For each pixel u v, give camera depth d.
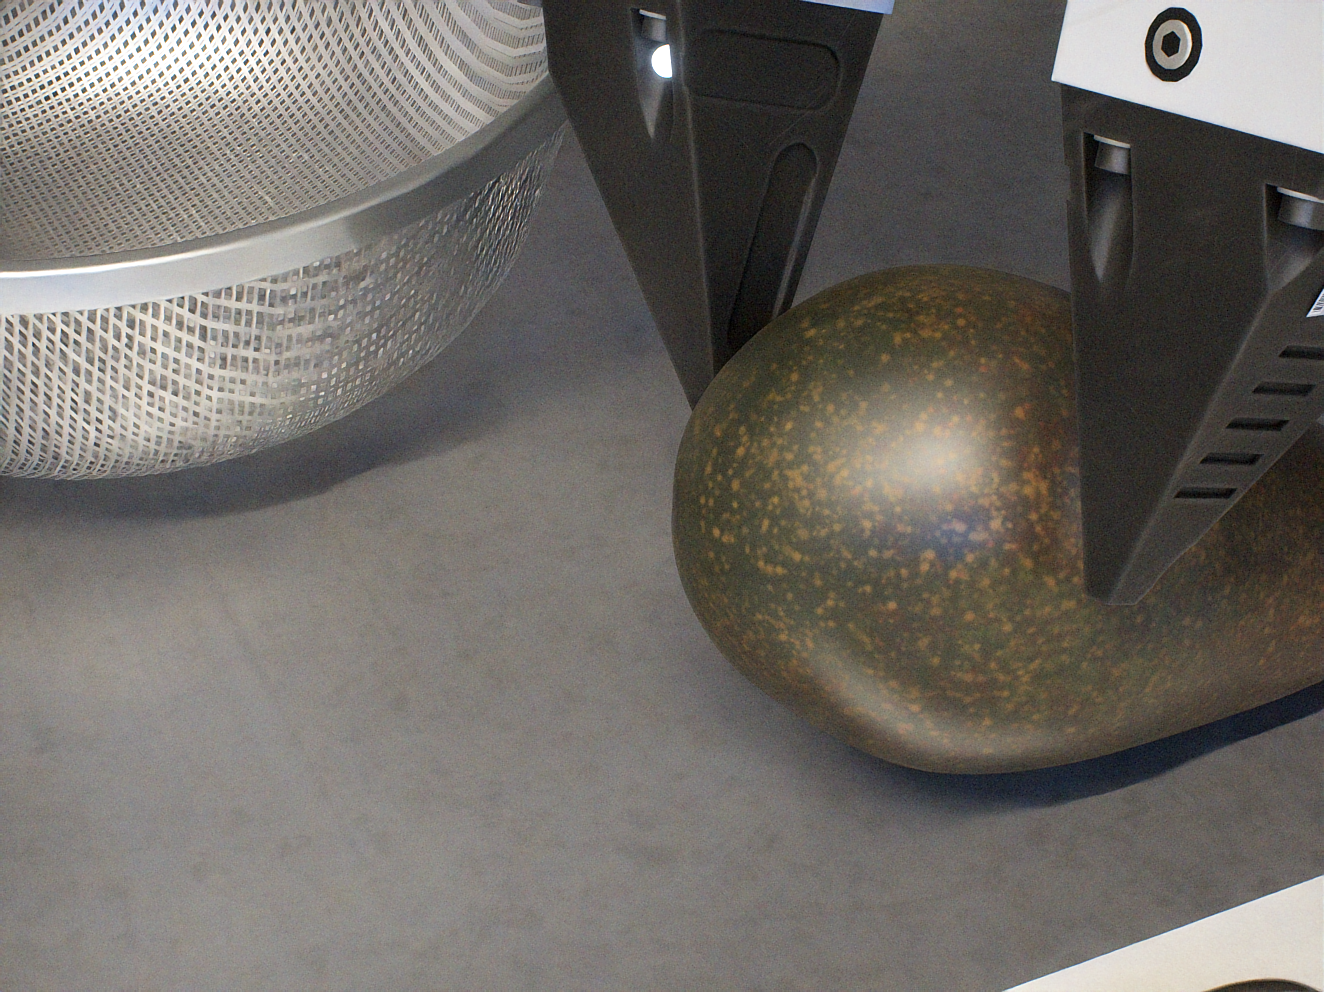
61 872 0.450
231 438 0.486
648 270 0.459
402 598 0.494
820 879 0.445
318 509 0.512
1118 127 0.374
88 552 0.505
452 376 0.538
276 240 0.449
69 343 0.459
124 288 0.446
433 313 0.493
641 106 0.447
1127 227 0.383
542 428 0.527
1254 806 0.453
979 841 0.450
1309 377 0.382
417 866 0.449
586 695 0.476
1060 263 0.558
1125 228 0.383
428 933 0.439
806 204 0.457
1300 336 0.374
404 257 0.473
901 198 0.575
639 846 0.451
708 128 0.442
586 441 0.524
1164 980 0.428
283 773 0.465
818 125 0.454
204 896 0.446
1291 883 0.441
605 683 0.478
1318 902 0.438
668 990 0.430
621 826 0.454
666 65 0.446
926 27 0.622
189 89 0.612
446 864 0.450
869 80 0.607
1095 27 0.373
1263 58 0.355
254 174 0.574
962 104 0.599
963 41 0.617
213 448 0.489
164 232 0.568
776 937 0.437
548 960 0.435
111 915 0.443
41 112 0.608
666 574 0.497
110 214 0.580
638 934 0.438
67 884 0.448
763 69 0.446
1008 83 0.605
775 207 0.454
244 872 0.449
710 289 0.450
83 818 0.459
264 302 0.463
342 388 0.490
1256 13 0.355
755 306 0.457
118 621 0.492
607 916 0.441
